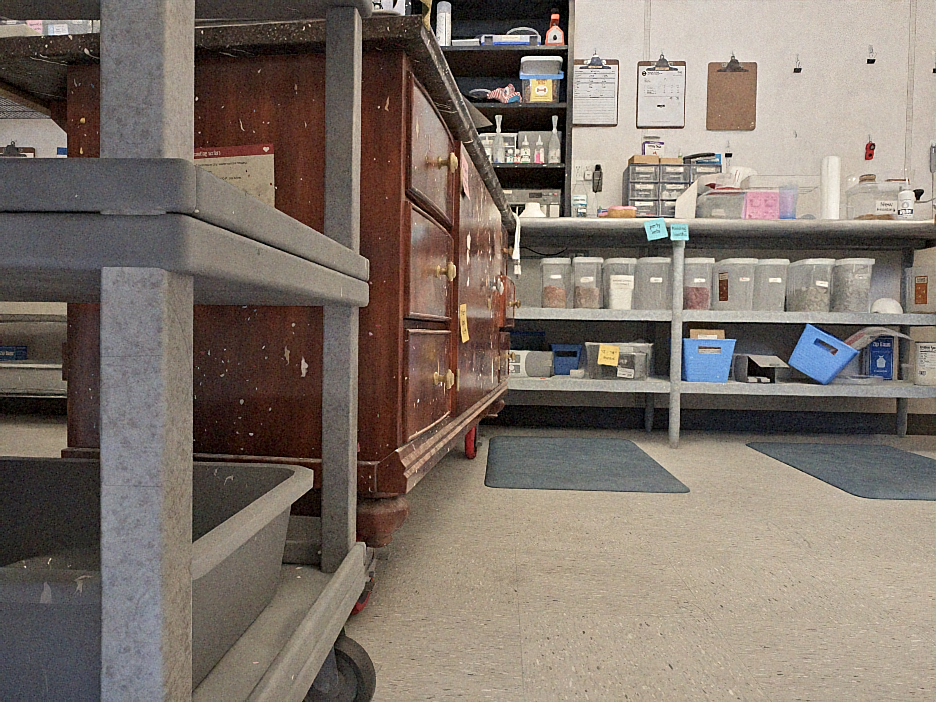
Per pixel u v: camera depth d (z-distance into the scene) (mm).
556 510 1667
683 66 3093
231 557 542
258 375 944
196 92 947
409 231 930
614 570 1249
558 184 3128
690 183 2926
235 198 391
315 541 793
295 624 630
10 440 2550
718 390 2607
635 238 3011
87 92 972
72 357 987
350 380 759
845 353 2510
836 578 1226
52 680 423
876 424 3107
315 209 925
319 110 920
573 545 1393
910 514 1685
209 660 526
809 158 3092
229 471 732
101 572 341
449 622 1013
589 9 3125
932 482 1988
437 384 1134
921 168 3067
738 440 2848
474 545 1382
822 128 3085
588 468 2111
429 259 1050
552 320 3104
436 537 1432
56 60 961
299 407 936
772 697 817
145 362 336
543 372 2763
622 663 895
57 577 400
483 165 1543
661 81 3101
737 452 2551
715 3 3094
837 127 3081
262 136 934
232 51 920
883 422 3105
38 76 1024
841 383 2703
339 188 753
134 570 339
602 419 3173
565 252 3111
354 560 736
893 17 3055
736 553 1359
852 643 965
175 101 342
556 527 1521
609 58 3127
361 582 772
